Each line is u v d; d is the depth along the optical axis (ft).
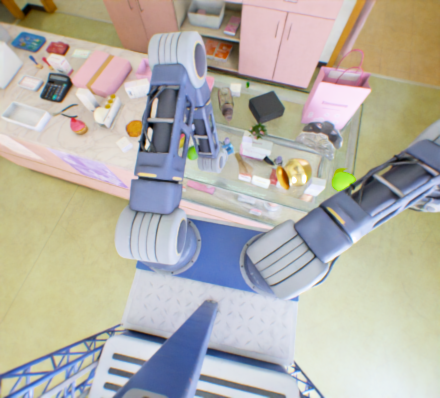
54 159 4.457
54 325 5.234
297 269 1.208
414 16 8.364
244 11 5.586
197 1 6.620
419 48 7.822
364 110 7.015
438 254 5.529
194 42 1.365
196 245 1.886
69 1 9.209
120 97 3.567
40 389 4.828
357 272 5.441
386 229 5.767
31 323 5.261
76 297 5.424
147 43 7.319
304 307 5.218
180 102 1.354
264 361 1.790
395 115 6.922
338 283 5.370
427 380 4.698
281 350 1.770
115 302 5.363
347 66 7.636
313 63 6.244
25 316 5.314
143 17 6.545
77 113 3.484
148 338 1.770
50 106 3.544
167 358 0.523
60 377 4.890
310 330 5.060
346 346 4.939
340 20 6.267
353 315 5.136
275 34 5.746
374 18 8.386
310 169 2.703
